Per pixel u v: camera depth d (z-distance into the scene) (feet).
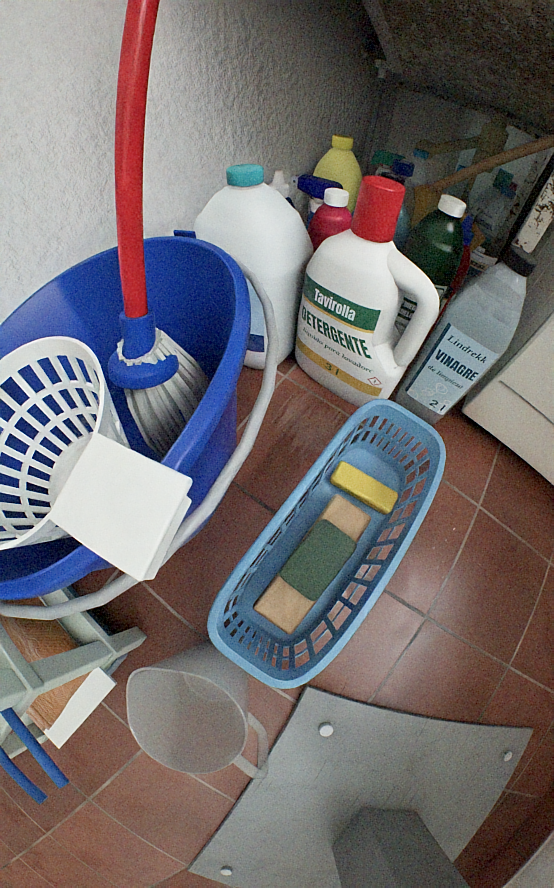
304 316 1.285
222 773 0.835
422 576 1.219
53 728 0.632
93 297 0.939
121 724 0.911
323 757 0.848
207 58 0.520
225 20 0.387
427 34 0.407
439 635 1.099
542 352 0.861
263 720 0.963
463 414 1.569
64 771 0.733
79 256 0.845
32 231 0.630
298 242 1.060
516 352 0.983
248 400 1.585
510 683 0.948
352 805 0.716
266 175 1.270
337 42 0.689
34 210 0.585
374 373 1.263
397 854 0.388
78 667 0.606
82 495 0.469
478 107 1.033
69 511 0.456
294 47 0.635
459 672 1.013
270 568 1.236
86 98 0.413
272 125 1.009
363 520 1.172
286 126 1.068
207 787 0.794
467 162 1.852
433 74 0.695
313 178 1.227
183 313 1.122
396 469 1.401
